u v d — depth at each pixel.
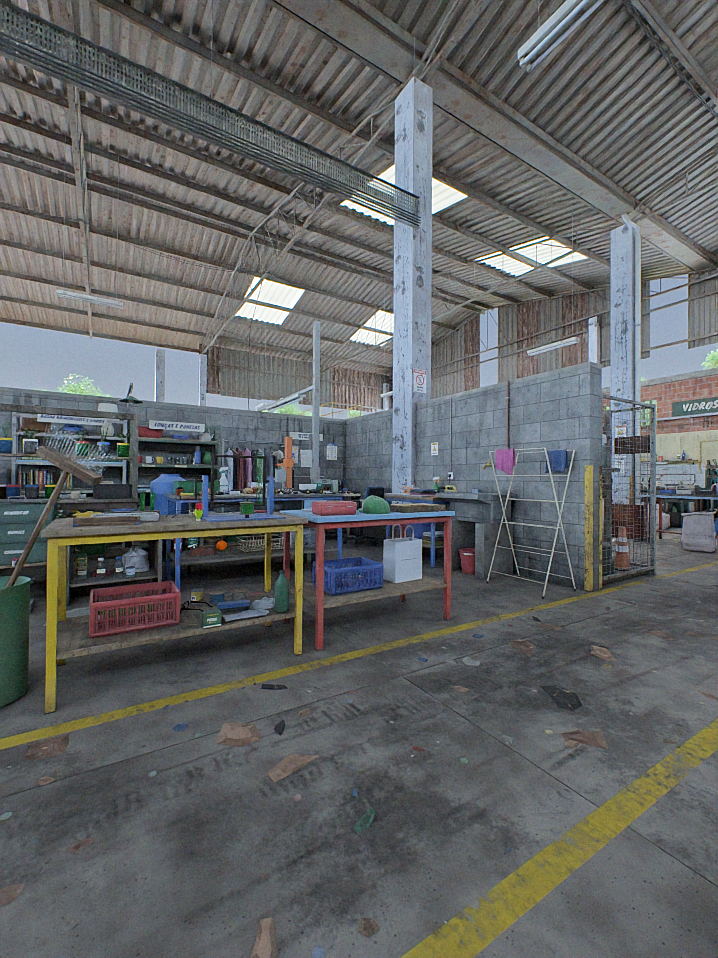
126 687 1.985
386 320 19.055
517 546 4.416
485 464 4.800
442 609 3.218
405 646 2.499
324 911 0.964
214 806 1.270
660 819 1.234
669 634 2.729
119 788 1.341
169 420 6.028
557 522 4.031
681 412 12.171
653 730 1.675
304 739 1.600
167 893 1.003
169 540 4.021
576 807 1.277
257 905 0.977
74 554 3.991
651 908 0.977
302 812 1.250
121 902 0.981
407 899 0.993
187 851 1.116
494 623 2.912
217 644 2.507
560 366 15.739
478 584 3.997
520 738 1.617
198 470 6.235
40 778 1.380
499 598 3.529
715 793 1.339
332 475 7.437
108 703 1.844
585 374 3.814
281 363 21.440
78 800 1.290
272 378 21.179
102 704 1.835
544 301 16.364
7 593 1.815
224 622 2.201
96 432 5.554
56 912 0.958
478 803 1.290
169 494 3.877
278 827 1.196
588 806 1.282
